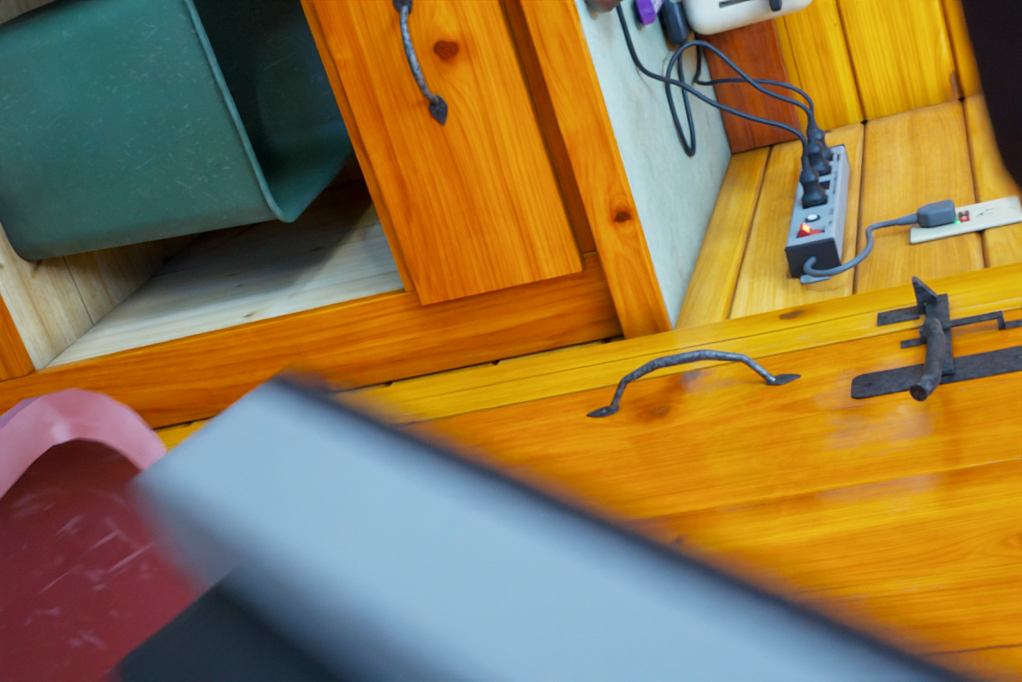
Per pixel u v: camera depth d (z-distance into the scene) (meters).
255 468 0.050
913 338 1.302
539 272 1.543
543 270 1.541
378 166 1.534
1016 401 1.146
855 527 1.052
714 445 1.235
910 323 1.336
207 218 1.698
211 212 1.691
